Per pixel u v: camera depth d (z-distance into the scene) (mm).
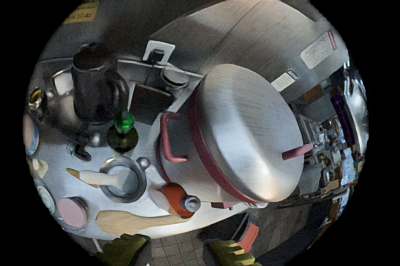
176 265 742
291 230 1649
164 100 342
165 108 490
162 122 251
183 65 498
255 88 255
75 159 281
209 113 193
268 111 234
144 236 64
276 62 524
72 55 287
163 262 720
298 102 4430
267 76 623
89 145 323
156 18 290
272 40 401
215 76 235
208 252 54
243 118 191
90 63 203
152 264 657
